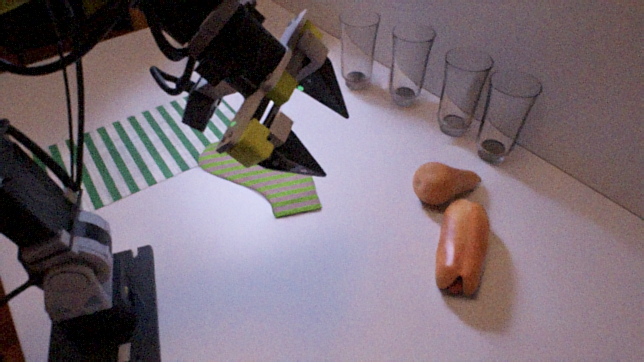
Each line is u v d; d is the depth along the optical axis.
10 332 1.366
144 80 0.939
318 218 0.663
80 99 0.448
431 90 0.904
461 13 0.761
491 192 0.703
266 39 0.331
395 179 0.724
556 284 0.581
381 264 0.604
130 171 0.733
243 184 0.711
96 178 0.721
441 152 0.773
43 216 0.385
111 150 0.772
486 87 0.790
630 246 0.626
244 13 0.321
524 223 0.657
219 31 0.311
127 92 0.906
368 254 0.616
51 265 0.411
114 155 0.762
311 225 0.653
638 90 0.588
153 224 0.653
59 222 0.407
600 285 0.580
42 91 0.910
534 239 0.635
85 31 2.865
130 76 0.950
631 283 0.582
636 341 0.523
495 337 0.528
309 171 0.369
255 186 0.706
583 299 0.565
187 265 0.602
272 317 0.547
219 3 0.317
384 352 0.515
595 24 0.594
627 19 0.559
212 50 0.314
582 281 0.584
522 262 0.607
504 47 0.724
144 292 0.560
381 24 0.933
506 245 0.628
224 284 0.581
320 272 0.595
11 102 0.881
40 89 0.915
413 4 0.838
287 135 0.334
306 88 0.406
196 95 0.367
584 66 0.632
